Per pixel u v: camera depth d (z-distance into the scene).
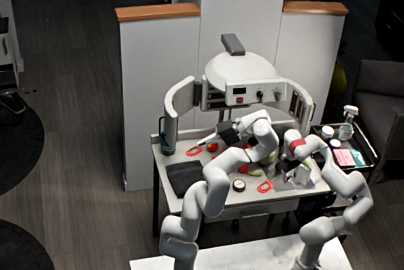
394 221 3.515
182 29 2.813
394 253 3.337
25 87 4.638
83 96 4.507
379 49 5.011
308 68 3.124
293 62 3.076
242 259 2.623
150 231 3.552
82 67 4.794
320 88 3.265
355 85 3.782
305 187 2.675
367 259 3.321
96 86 4.591
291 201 2.677
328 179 2.091
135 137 3.398
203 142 2.165
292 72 3.138
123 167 3.938
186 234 2.232
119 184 3.832
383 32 4.812
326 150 2.145
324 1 3.071
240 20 2.803
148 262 2.638
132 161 3.560
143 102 3.186
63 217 3.659
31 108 4.435
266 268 2.582
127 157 3.525
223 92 2.416
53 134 4.207
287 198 2.657
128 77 3.025
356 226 2.073
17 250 3.485
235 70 2.421
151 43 2.862
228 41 2.534
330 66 3.126
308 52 3.024
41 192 3.815
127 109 3.211
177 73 3.049
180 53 2.940
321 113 3.443
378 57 4.903
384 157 3.491
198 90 2.754
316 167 2.766
